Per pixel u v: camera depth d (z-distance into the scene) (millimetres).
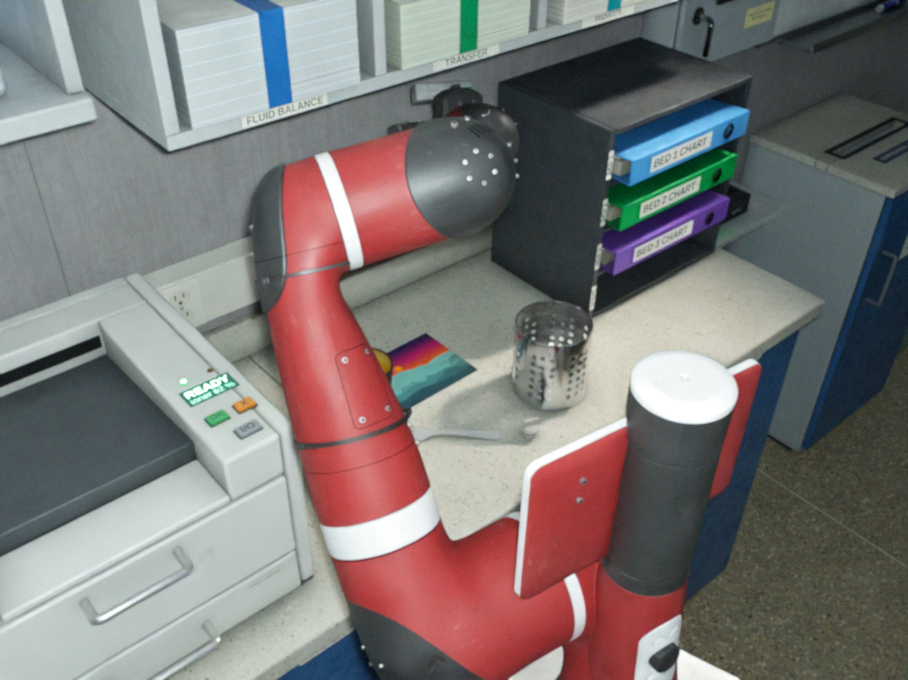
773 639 2127
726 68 1603
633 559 771
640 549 760
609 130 1388
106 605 915
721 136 1558
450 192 751
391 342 1547
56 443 1006
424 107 1532
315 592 1134
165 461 980
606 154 1411
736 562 2307
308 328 743
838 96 2494
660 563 765
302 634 1085
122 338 1100
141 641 979
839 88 2504
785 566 2299
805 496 2492
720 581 2259
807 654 2097
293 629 1090
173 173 1281
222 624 1053
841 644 2119
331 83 1015
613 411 1413
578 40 1706
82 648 922
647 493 721
